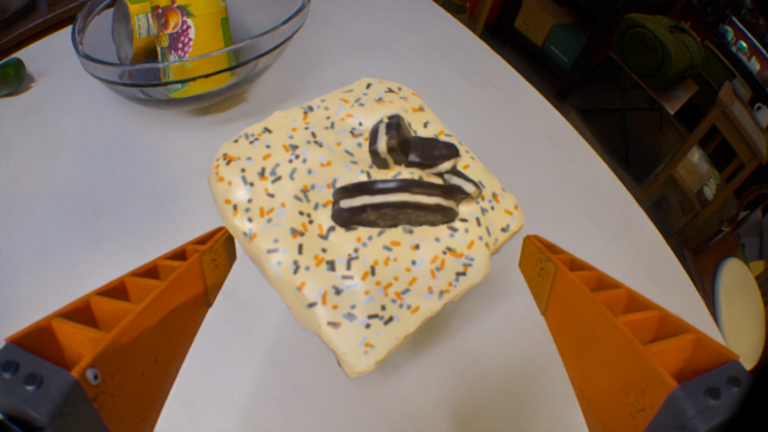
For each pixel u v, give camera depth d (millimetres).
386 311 105
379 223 112
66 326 57
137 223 303
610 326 67
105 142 345
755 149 911
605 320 69
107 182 319
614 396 59
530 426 251
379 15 544
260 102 405
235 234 111
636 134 1949
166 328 78
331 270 108
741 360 717
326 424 240
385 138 114
